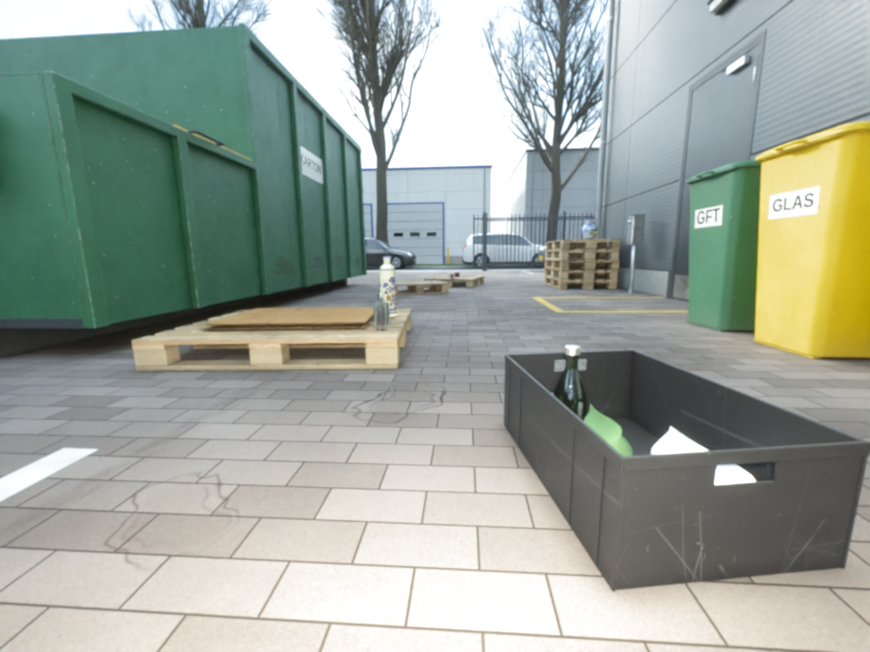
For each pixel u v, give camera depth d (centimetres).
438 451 102.3
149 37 330.1
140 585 61.3
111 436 112.9
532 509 78.6
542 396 85.0
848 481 60.2
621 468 55.5
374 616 55.6
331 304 422.8
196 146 267.6
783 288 201.5
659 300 428.5
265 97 364.4
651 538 58.4
